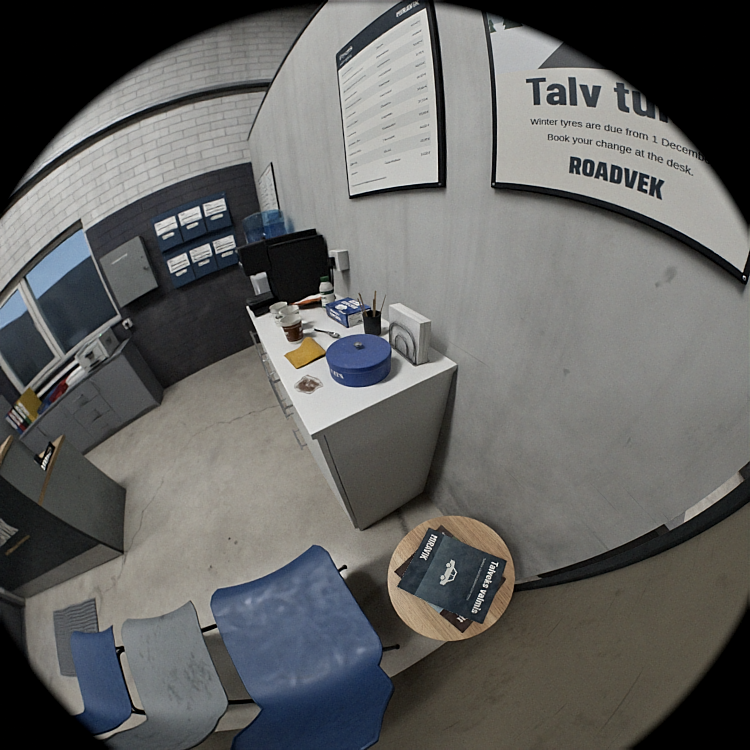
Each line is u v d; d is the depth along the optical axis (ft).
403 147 1.099
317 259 3.141
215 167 3.619
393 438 2.317
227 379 7.076
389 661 2.264
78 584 2.118
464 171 0.963
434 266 1.709
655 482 0.748
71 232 1.973
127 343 5.024
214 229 4.947
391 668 2.183
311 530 3.777
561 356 1.159
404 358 2.153
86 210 1.879
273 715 0.868
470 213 1.155
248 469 4.682
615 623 0.522
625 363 0.794
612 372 0.886
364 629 1.636
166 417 6.066
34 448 3.125
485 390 1.903
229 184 4.263
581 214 0.614
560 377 1.224
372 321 2.308
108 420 5.284
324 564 2.077
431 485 3.743
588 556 1.333
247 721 1.357
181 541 3.494
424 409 2.293
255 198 5.025
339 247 2.813
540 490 1.718
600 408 1.029
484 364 1.786
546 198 0.709
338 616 1.749
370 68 0.571
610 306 0.750
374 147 1.276
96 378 4.376
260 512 4.013
